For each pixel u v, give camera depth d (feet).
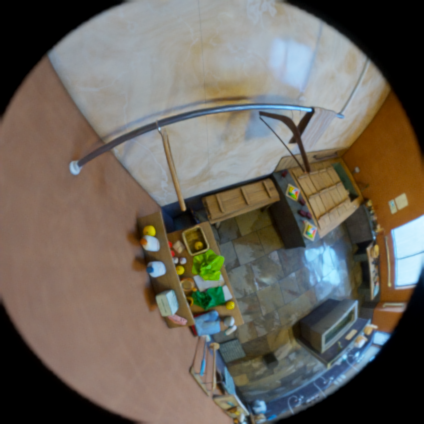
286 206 5.030
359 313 3.418
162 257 2.379
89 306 0.747
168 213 5.890
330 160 5.469
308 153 4.328
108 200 1.771
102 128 1.594
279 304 4.966
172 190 4.290
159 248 2.435
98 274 1.088
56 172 0.784
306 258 5.574
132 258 1.963
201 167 3.675
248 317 4.898
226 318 2.943
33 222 0.461
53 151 0.716
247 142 3.193
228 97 1.874
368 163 3.628
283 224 5.606
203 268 3.409
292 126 1.479
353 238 5.252
